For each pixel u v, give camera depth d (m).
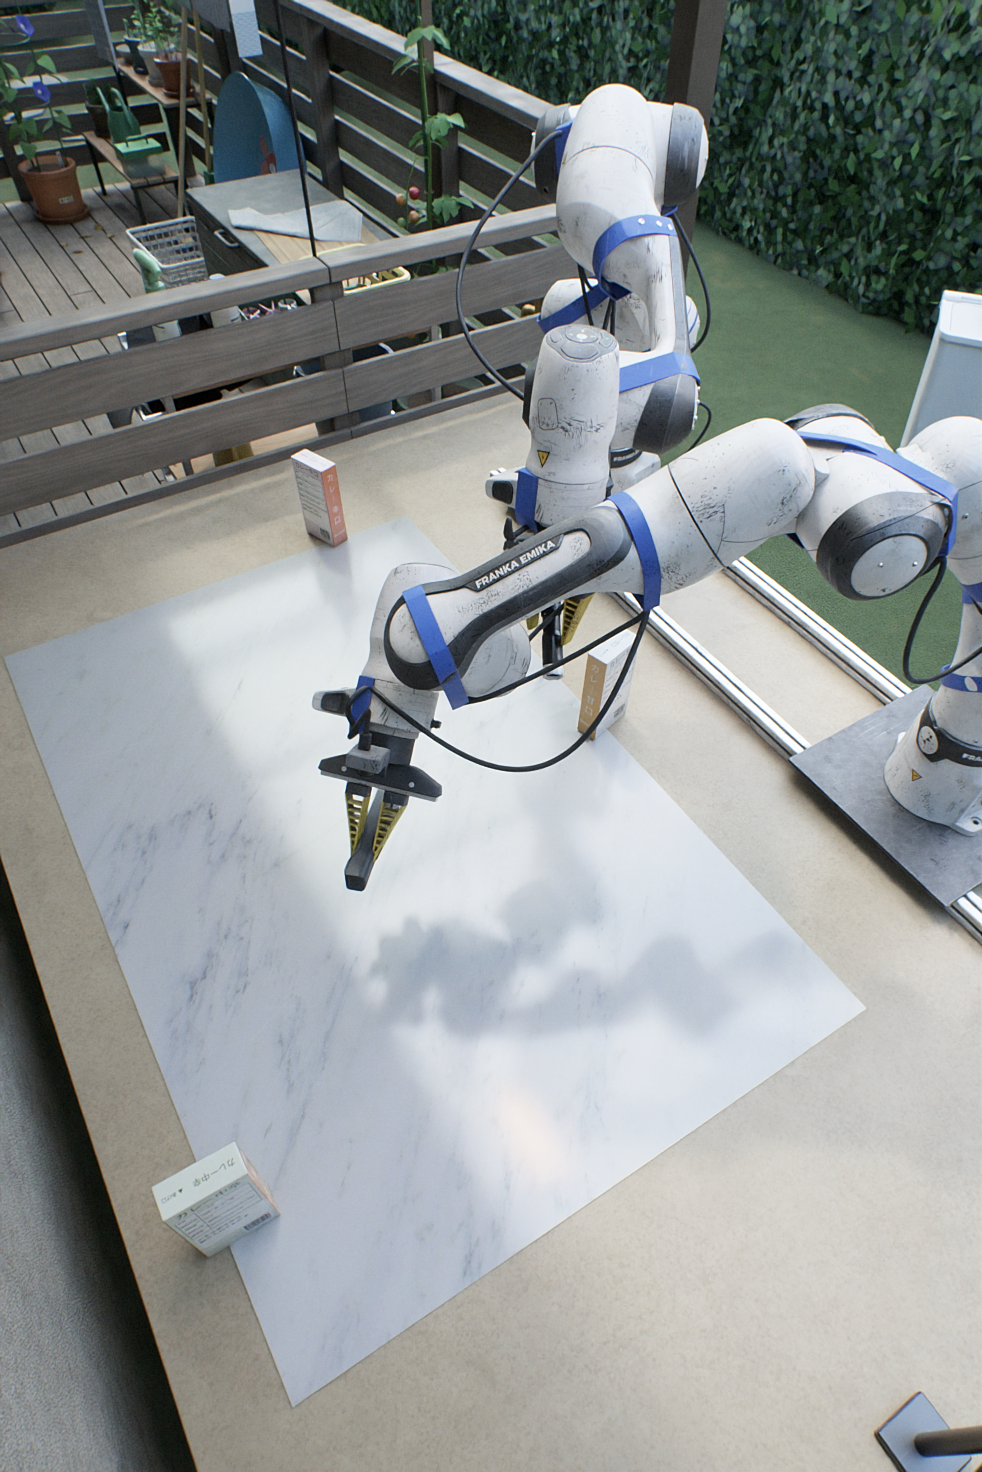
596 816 1.253
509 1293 0.877
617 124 0.953
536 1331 0.857
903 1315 0.867
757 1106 0.997
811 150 3.925
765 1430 0.808
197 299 1.577
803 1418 0.813
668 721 1.372
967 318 2.700
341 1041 1.041
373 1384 0.828
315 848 1.215
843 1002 1.076
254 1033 1.046
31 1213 0.905
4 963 1.255
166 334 1.757
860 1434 0.806
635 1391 0.826
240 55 1.565
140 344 1.865
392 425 1.968
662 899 1.168
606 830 1.238
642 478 1.625
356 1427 0.807
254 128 3.961
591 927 1.141
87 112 4.719
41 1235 0.903
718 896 1.171
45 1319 0.815
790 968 1.105
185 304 1.571
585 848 1.218
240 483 1.776
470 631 0.809
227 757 1.317
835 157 3.862
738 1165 0.956
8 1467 0.634
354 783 0.981
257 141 3.986
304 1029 1.050
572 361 0.826
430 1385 0.828
